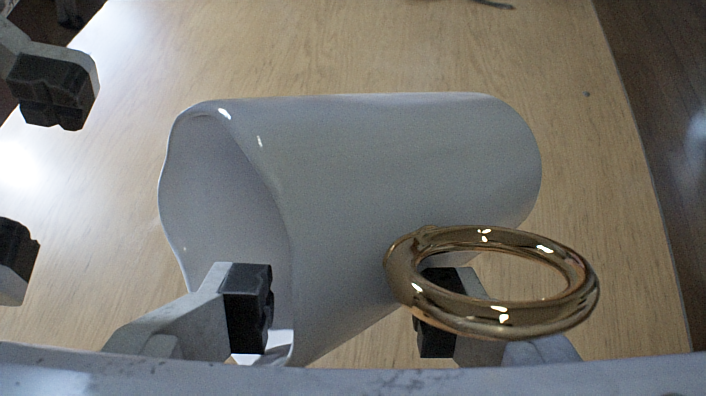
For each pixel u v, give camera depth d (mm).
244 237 134
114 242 342
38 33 876
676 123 1349
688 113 1377
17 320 303
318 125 86
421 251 89
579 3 526
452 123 119
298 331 75
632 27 1680
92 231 349
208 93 441
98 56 496
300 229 72
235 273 97
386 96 118
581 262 76
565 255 81
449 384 54
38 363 52
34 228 353
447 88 431
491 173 123
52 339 294
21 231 74
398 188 91
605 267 313
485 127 131
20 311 307
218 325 89
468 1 526
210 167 120
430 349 95
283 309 124
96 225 352
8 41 88
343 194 80
